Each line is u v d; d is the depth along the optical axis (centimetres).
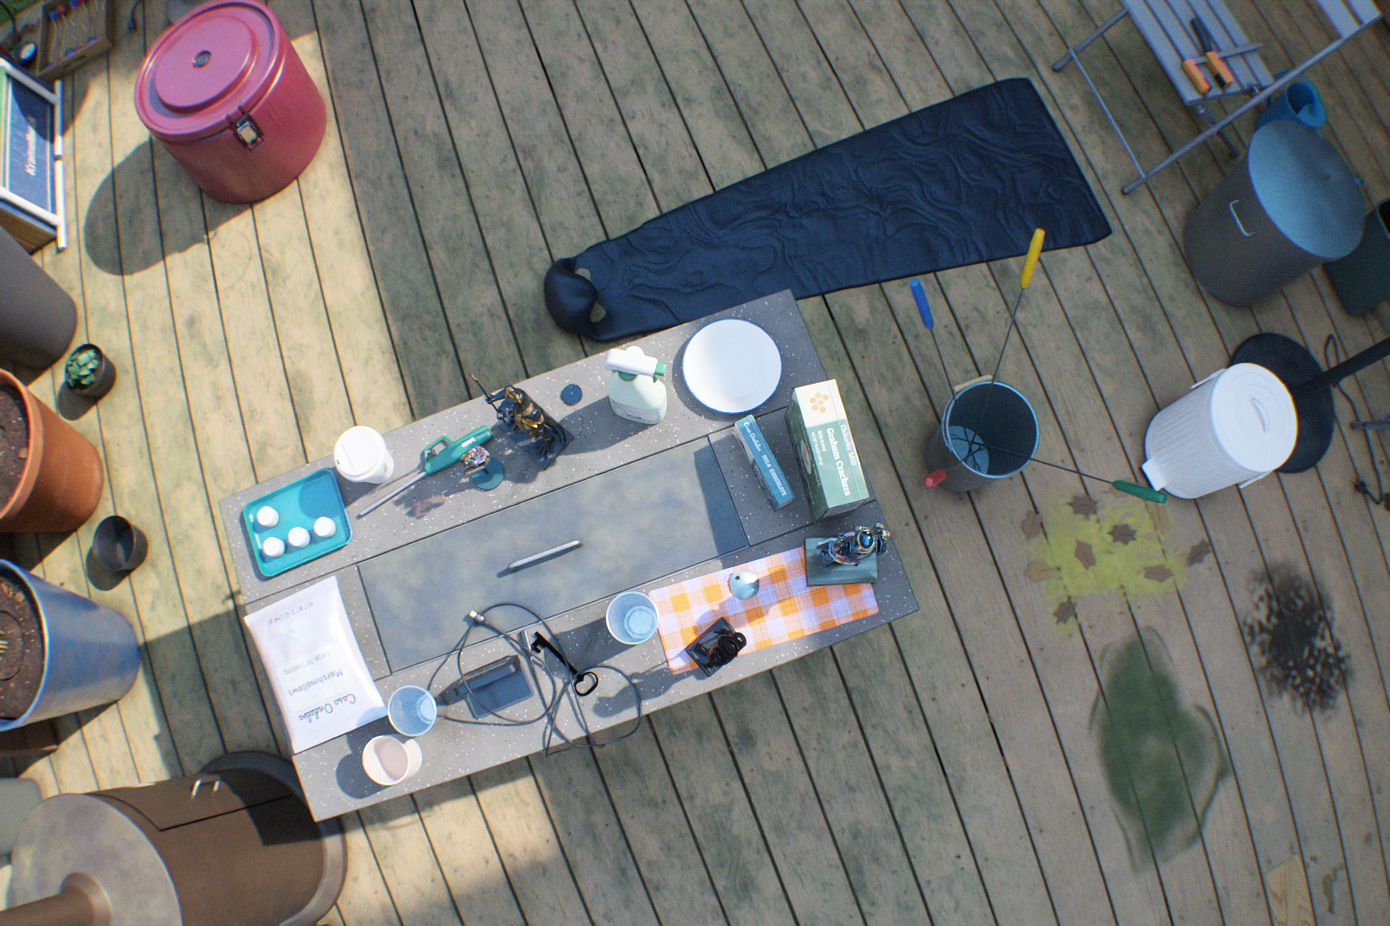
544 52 251.1
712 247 240.0
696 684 161.4
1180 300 241.7
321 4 254.5
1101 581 227.9
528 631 162.4
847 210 242.9
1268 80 206.1
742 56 251.6
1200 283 242.8
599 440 168.3
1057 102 251.7
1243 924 212.0
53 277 238.2
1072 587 227.5
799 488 167.5
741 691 222.2
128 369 233.4
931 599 226.6
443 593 163.4
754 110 248.4
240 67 203.1
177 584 223.8
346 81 249.2
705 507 166.7
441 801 216.3
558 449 166.6
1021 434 211.6
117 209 242.0
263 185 235.5
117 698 214.3
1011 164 246.7
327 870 206.1
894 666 223.7
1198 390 208.9
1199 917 212.6
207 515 226.9
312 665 155.0
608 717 160.2
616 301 237.3
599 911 212.4
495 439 168.1
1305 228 195.7
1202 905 213.1
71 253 239.6
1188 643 225.4
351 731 158.7
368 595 163.0
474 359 234.9
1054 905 213.7
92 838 134.3
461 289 238.1
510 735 159.3
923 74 251.9
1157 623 226.2
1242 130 252.8
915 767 219.6
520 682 160.3
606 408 169.3
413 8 275.6
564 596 163.7
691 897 213.5
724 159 245.5
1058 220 243.9
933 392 235.4
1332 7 174.9
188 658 220.4
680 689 161.2
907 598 164.5
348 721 155.6
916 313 239.0
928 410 234.6
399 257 239.4
